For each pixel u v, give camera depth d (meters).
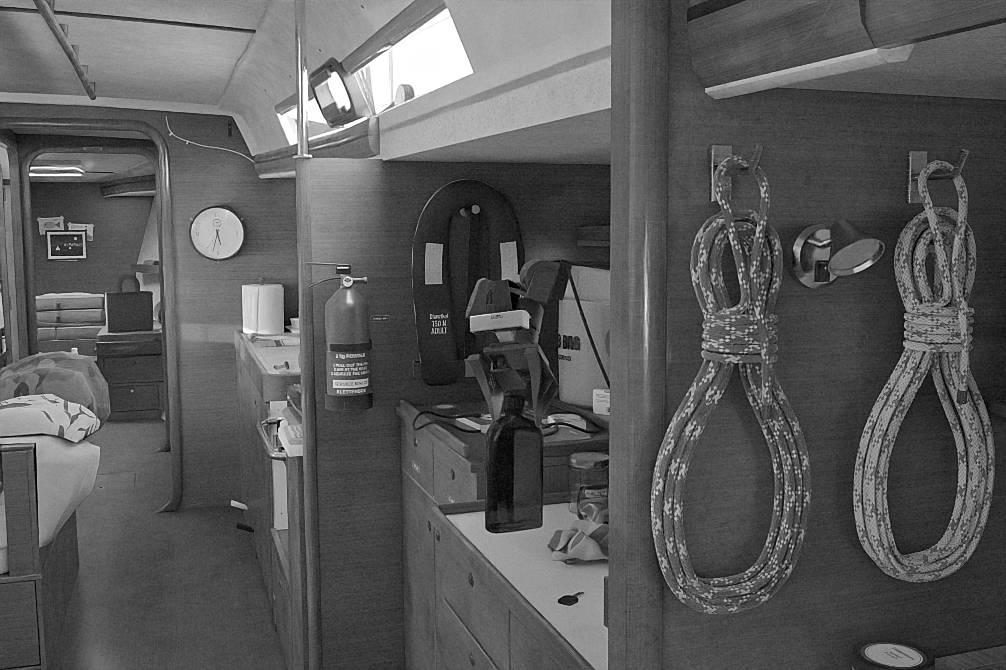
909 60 0.887
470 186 2.578
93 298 8.135
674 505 1.033
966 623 1.236
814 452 1.137
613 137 1.054
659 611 1.078
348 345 2.461
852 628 1.179
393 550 2.678
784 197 1.092
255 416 3.959
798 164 1.094
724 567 1.113
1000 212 1.190
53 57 3.807
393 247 2.599
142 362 7.544
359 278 2.510
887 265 1.144
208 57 3.746
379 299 2.600
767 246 1.037
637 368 1.041
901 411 1.113
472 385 2.705
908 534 1.192
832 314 1.127
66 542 3.775
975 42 0.793
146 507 5.117
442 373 2.601
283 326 4.997
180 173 4.915
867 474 1.111
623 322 1.048
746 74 0.966
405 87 2.861
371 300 2.594
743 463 1.108
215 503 5.123
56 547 3.473
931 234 1.100
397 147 2.407
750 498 1.115
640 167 1.020
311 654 2.635
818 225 1.090
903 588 1.198
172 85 4.380
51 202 9.049
